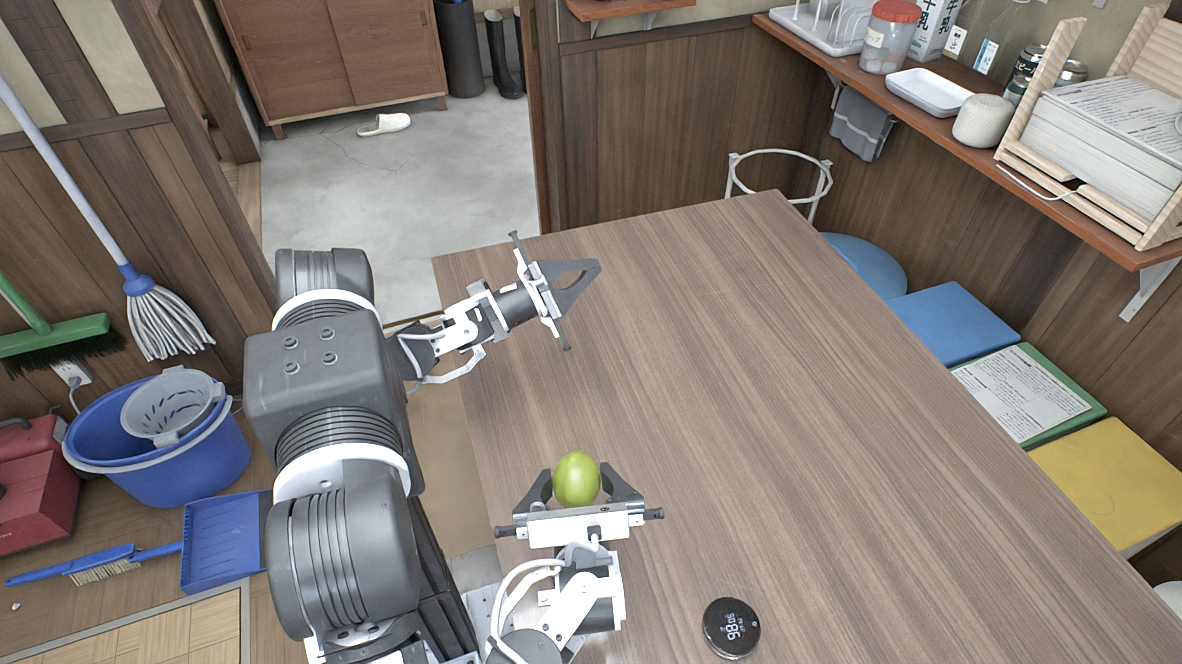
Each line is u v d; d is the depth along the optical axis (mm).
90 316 1685
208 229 1682
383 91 3284
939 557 832
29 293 1619
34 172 1439
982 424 982
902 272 1835
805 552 839
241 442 1850
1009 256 1587
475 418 998
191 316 1759
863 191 2021
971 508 881
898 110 1399
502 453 952
